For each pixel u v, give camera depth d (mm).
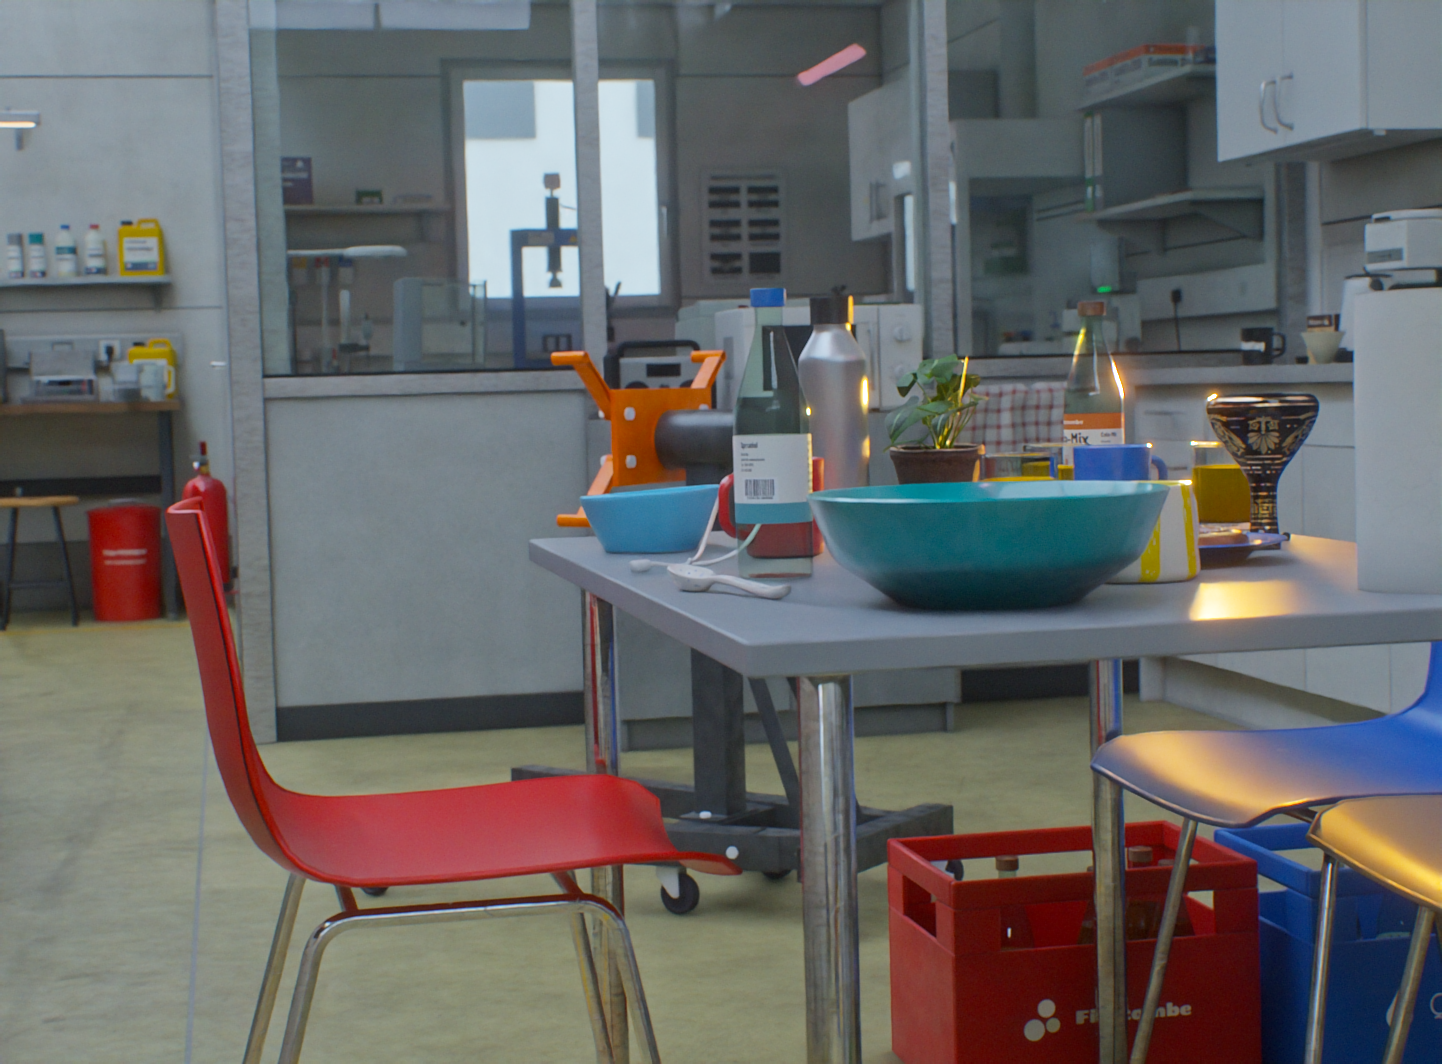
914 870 3069
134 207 10343
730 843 4016
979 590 1754
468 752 5982
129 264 10185
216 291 10433
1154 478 6411
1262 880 4223
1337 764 2717
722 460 4127
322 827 2460
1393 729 2830
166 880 4497
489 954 3834
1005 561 1723
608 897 2727
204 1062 3257
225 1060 3264
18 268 10151
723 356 4423
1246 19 6313
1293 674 5614
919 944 3060
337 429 6249
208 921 4134
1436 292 1789
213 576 2117
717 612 1821
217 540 7930
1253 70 6283
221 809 5255
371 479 6274
